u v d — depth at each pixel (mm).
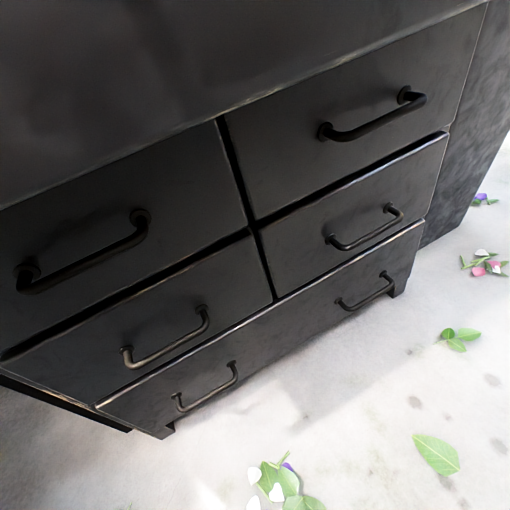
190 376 495
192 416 669
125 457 641
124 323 353
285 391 657
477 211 897
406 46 296
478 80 493
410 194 461
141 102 112
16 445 728
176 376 476
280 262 417
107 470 632
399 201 459
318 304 544
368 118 330
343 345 699
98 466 642
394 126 356
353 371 650
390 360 647
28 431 747
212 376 529
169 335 405
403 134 372
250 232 365
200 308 394
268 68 125
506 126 628
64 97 100
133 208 270
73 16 90
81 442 691
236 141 276
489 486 471
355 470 526
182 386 503
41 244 252
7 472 685
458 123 543
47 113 101
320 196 380
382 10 132
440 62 328
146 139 121
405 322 701
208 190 295
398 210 437
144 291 338
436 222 776
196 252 339
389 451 533
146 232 258
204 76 116
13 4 83
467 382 580
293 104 279
